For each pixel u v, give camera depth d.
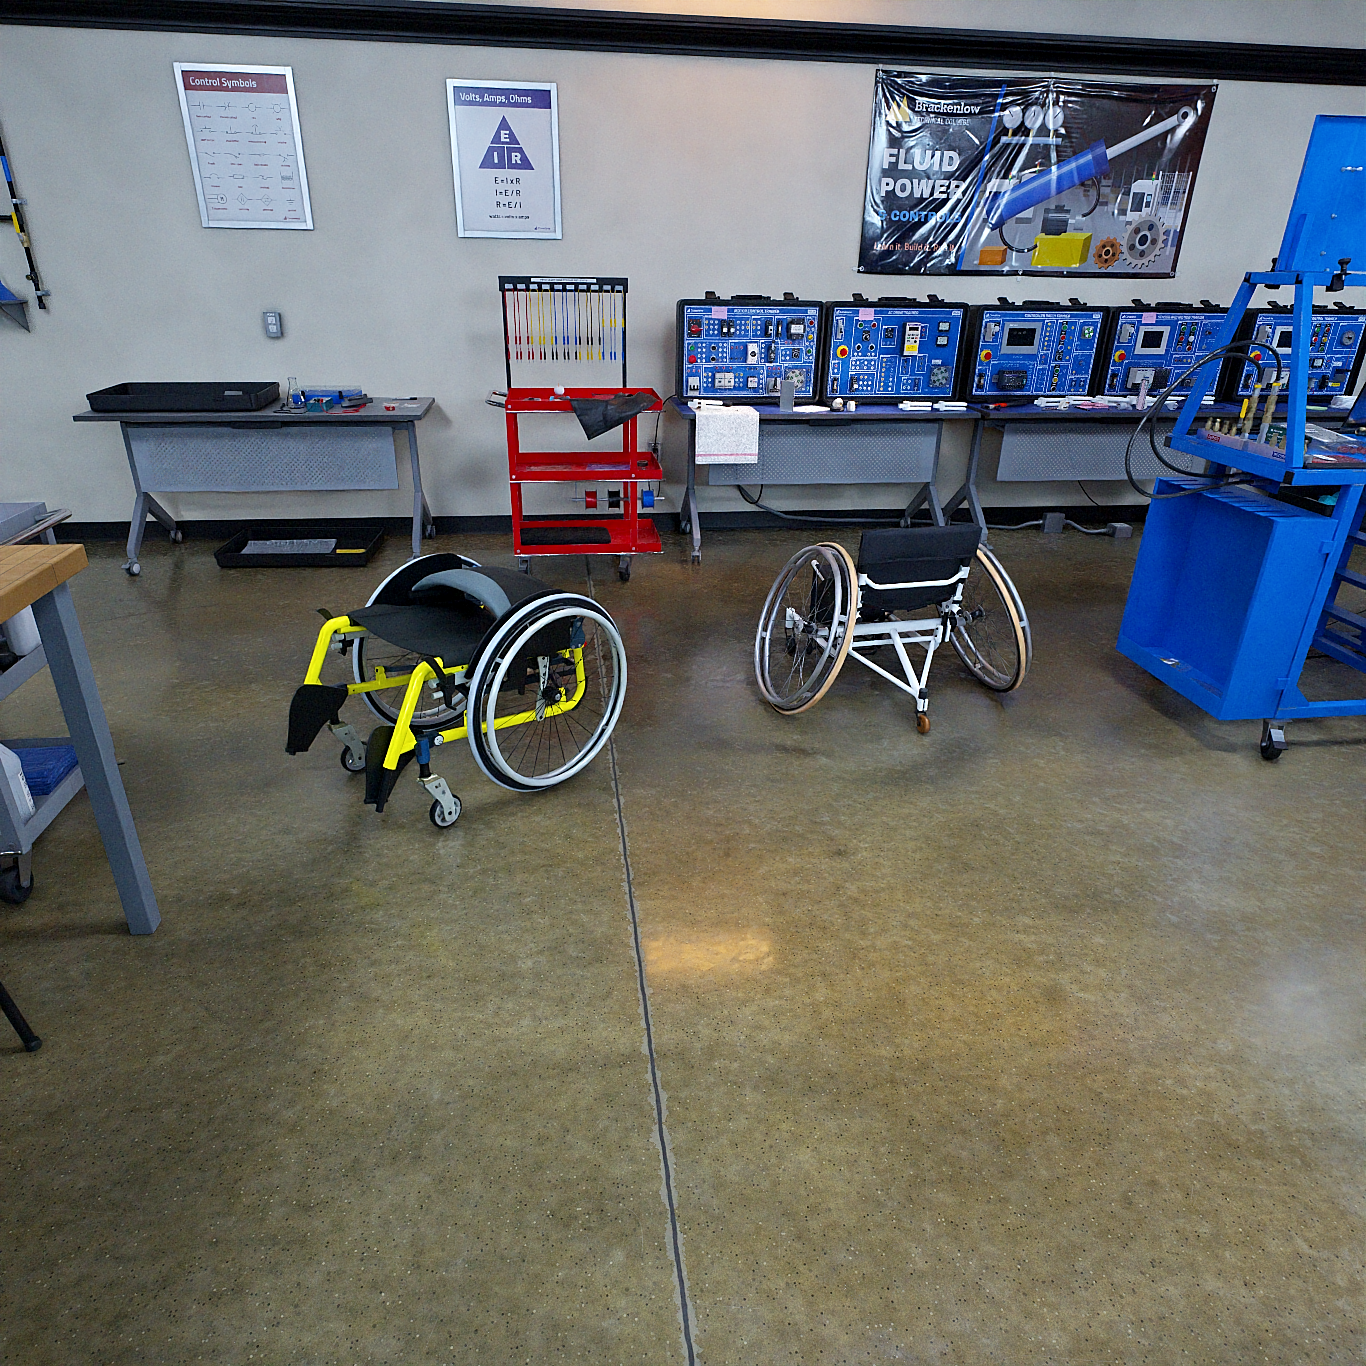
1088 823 2.588
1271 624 2.763
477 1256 1.440
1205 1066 1.806
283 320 4.612
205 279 4.491
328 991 1.951
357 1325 1.344
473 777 2.762
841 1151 1.620
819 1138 1.643
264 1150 1.603
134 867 2.029
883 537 2.897
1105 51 4.508
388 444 4.441
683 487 5.237
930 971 2.036
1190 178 4.871
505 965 2.032
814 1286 1.406
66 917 2.154
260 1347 1.315
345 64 4.197
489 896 2.250
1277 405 5.048
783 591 3.355
